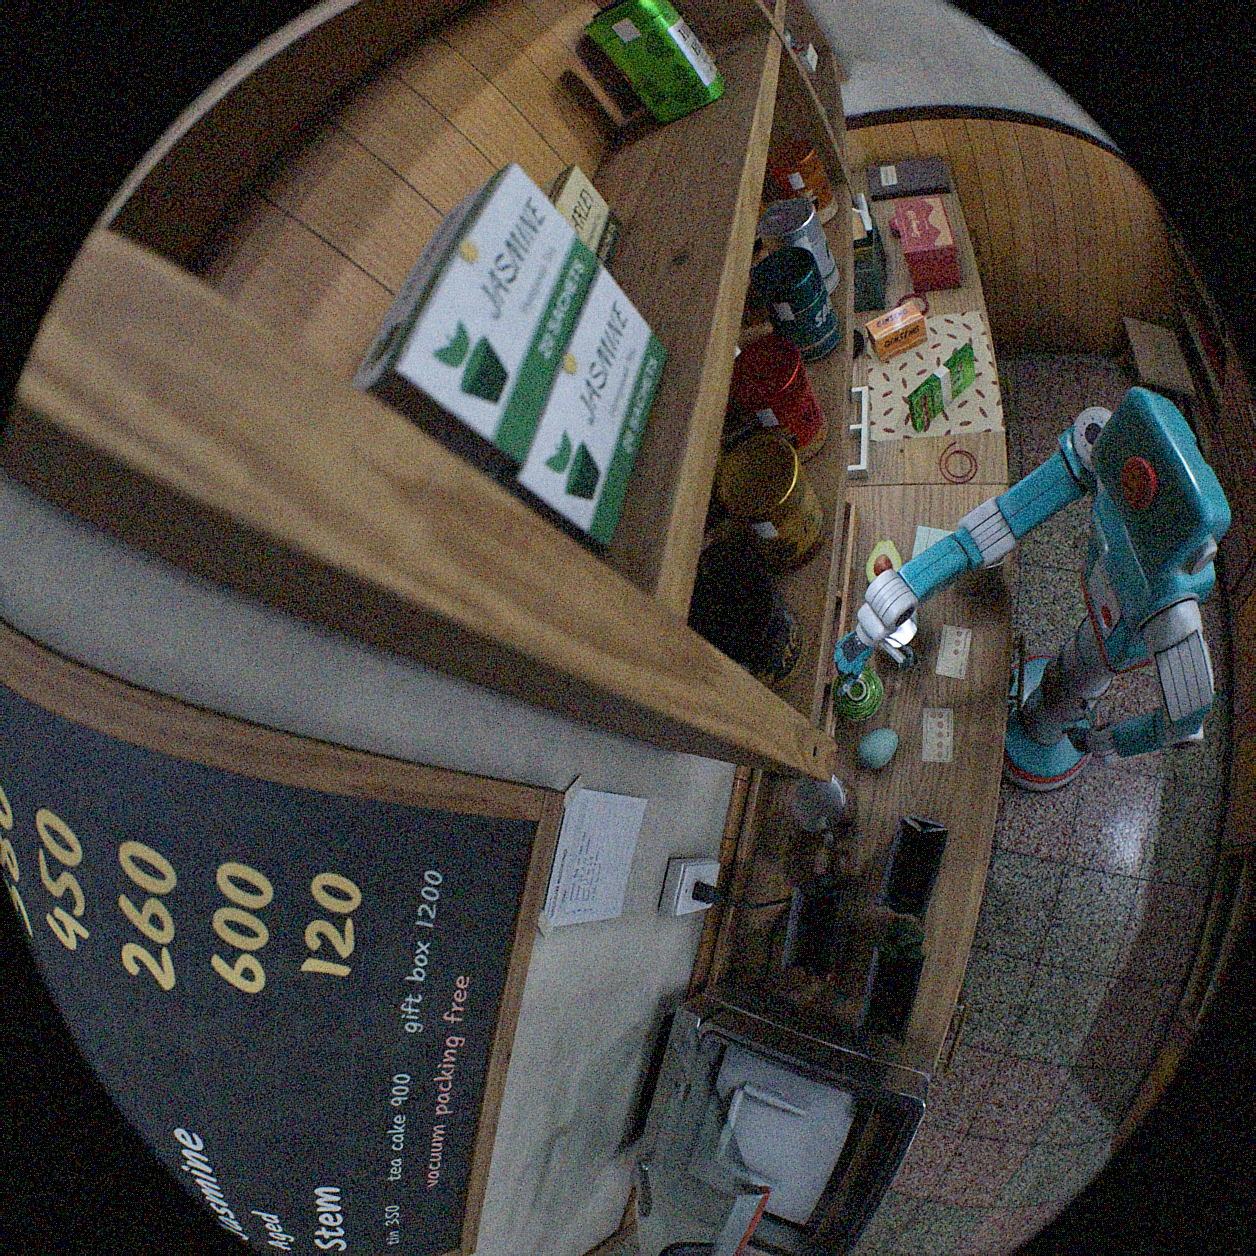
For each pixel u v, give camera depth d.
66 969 0.123
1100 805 1.150
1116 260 0.933
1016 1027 1.098
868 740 0.811
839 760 0.883
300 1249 0.202
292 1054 0.274
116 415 0.067
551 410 0.231
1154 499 0.288
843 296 0.589
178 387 0.079
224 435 0.091
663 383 0.291
